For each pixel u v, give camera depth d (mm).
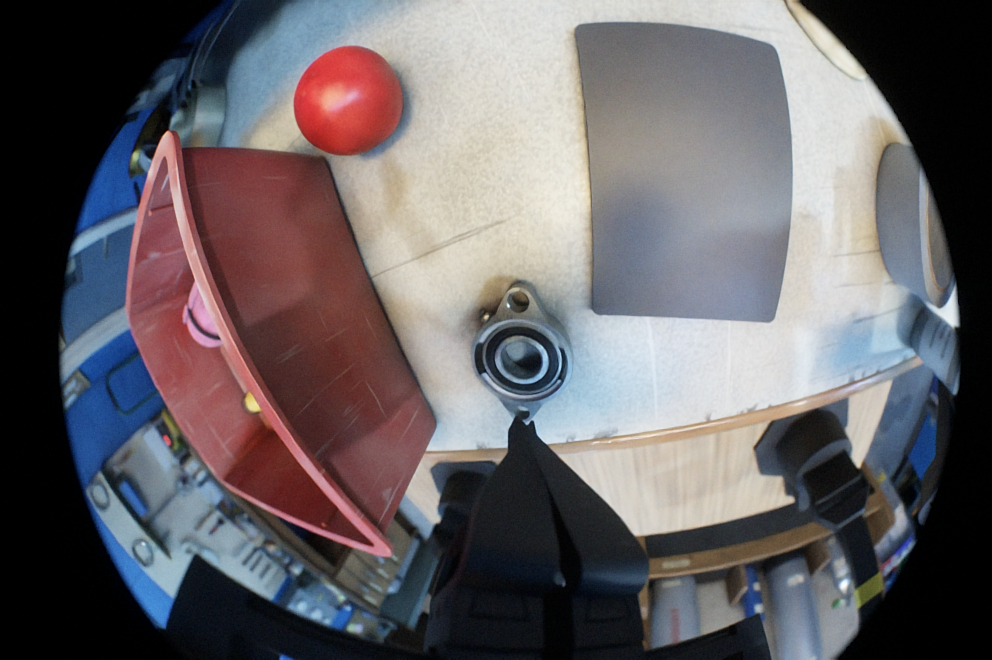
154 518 756
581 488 80
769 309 126
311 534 1881
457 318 190
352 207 168
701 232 122
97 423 540
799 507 361
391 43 111
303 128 102
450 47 110
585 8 86
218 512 1222
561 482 81
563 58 105
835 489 233
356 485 141
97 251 228
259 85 129
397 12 99
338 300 157
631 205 128
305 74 84
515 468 81
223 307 83
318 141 109
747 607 611
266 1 79
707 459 419
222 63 113
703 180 111
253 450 305
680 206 120
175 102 97
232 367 302
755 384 159
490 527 54
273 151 113
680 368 169
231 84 127
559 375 178
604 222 136
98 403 577
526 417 192
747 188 104
